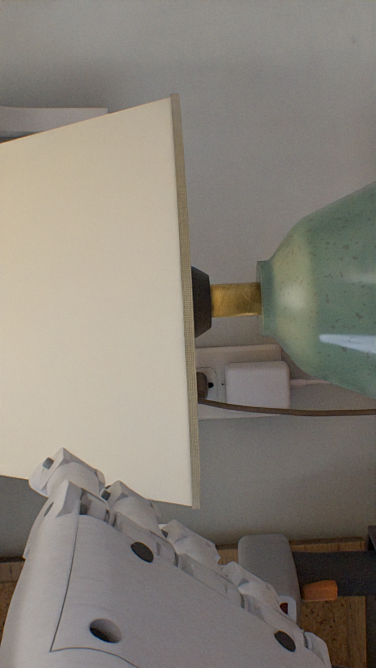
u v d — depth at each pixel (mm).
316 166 809
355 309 415
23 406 381
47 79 788
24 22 780
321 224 435
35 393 377
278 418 844
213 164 805
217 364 828
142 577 181
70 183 380
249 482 853
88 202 373
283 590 641
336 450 851
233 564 257
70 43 784
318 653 216
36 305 367
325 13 788
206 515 857
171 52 789
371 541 727
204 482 852
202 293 444
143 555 191
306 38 791
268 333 453
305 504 859
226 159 805
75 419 380
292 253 437
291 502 858
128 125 400
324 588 684
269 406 803
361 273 413
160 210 364
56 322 366
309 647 218
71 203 374
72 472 234
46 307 367
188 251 356
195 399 363
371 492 859
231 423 843
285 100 798
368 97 801
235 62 792
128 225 364
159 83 792
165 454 384
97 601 163
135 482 407
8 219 378
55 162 391
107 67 789
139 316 360
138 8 782
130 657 154
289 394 804
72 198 375
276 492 856
